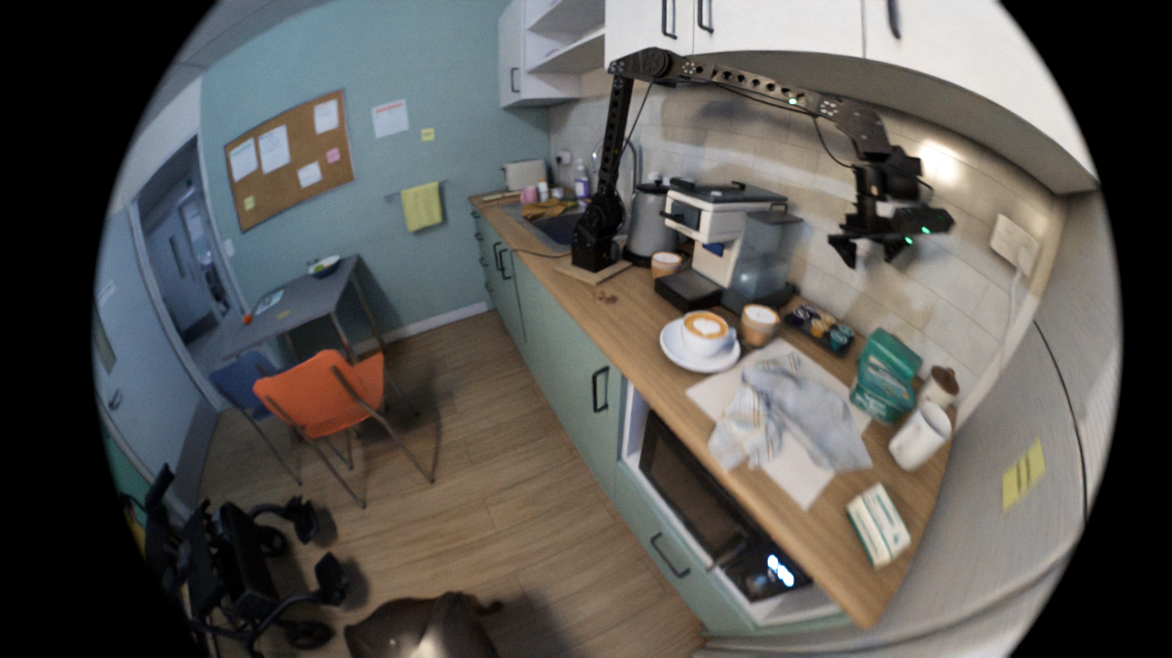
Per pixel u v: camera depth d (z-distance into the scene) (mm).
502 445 1393
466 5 1007
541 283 842
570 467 1317
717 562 459
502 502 1160
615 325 649
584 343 746
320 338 1637
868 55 197
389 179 1446
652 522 744
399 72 1094
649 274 840
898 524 237
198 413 866
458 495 1162
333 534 868
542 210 1283
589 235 758
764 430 393
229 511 413
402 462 1254
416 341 2011
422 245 1794
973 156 234
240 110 532
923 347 481
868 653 135
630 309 698
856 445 388
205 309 1939
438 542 975
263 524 733
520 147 1782
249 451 1033
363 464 1203
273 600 319
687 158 957
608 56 637
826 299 705
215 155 544
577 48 786
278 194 1021
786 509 327
